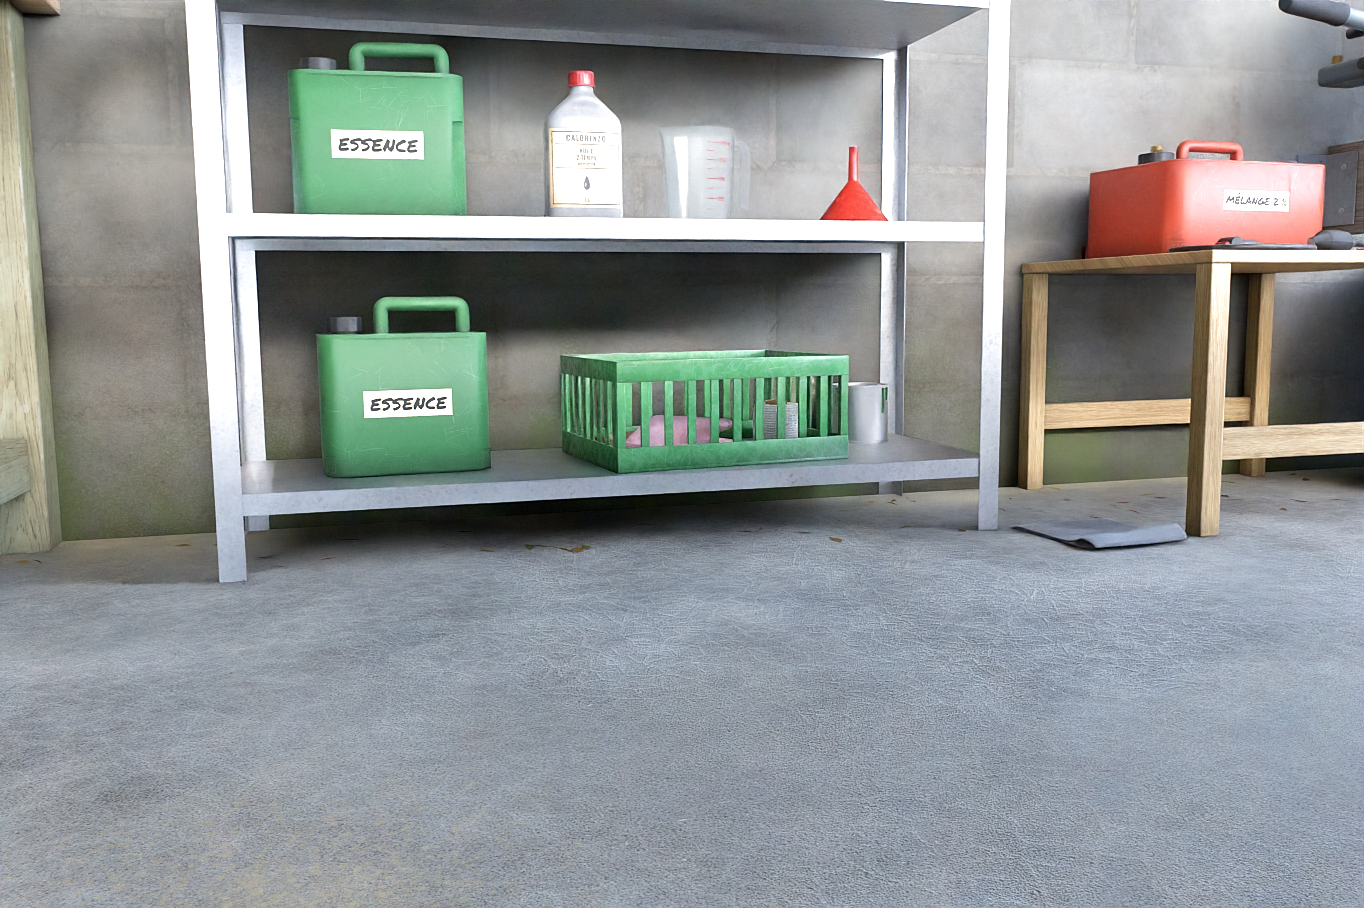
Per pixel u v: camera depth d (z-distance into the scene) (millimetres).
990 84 1776
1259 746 943
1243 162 2005
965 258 2218
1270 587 1469
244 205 1855
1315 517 1945
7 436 1725
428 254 1945
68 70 1769
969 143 2193
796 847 774
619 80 1999
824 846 775
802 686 1103
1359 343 2497
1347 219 2371
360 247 1907
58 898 716
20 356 1718
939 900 704
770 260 2111
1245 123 2355
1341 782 871
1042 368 2236
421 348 1701
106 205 1804
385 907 702
